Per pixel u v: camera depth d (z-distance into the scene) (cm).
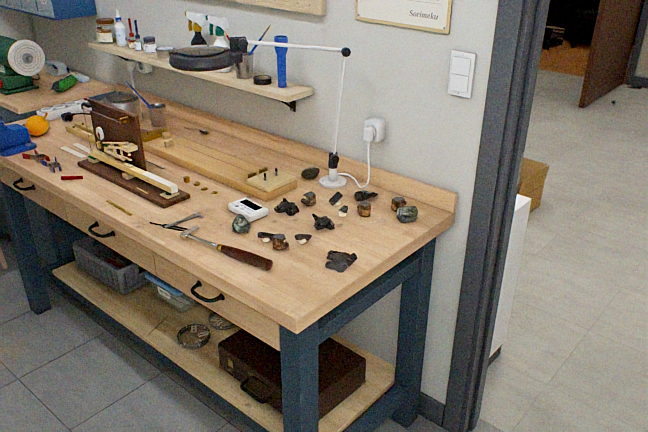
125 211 181.7
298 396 156.8
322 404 195.5
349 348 229.1
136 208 183.9
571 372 245.8
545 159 443.1
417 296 192.4
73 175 205.2
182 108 253.9
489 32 156.1
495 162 167.0
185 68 164.6
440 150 178.9
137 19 255.3
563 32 771.8
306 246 164.5
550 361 251.5
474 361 199.9
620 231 348.8
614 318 277.2
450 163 178.3
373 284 172.4
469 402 209.7
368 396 207.2
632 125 509.0
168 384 238.9
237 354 209.4
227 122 237.4
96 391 235.5
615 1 521.9
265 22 207.1
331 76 196.3
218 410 227.0
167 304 253.2
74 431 218.0
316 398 162.5
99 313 256.5
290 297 143.7
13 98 268.1
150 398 232.3
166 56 237.5
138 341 240.0
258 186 189.2
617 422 222.6
